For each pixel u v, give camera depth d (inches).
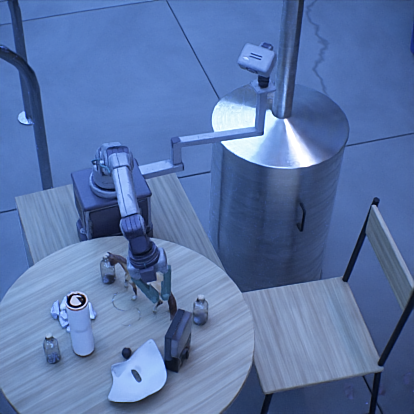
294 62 98.33
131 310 84.98
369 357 94.33
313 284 102.33
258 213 106.21
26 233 98.38
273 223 106.99
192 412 76.27
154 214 101.28
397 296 88.73
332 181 106.19
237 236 111.12
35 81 119.13
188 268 89.37
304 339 96.14
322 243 115.44
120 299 86.00
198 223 100.35
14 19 136.85
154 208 102.03
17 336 82.02
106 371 79.37
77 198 93.26
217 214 112.59
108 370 79.47
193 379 79.00
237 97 109.17
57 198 102.88
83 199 90.86
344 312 99.17
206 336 82.82
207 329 83.46
